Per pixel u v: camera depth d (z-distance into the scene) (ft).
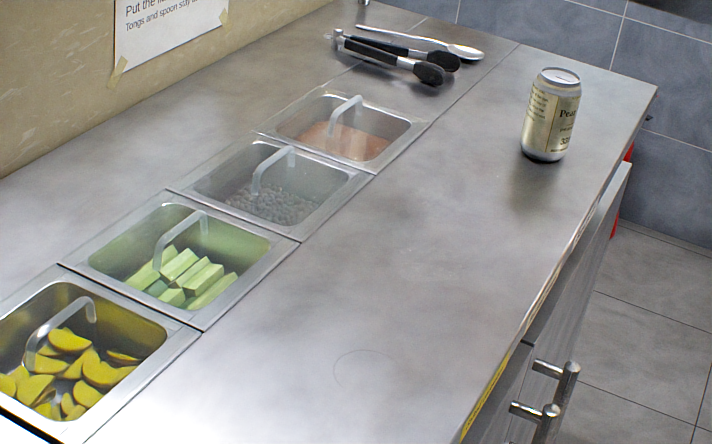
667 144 8.965
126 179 3.506
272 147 3.864
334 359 2.789
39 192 3.351
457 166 3.932
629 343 7.758
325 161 3.798
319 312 2.974
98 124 3.870
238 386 2.634
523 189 3.837
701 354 7.739
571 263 4.332
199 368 2.675
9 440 2.327
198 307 3.064
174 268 3.303
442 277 3.227
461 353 2.888
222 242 3.367
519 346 3.757
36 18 3.290
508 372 3.610
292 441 2.479
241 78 4.412
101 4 3.607
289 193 3.907
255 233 3.289
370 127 4.324
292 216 3.737
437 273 3.243
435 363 2.832
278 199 3.844
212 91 4.252
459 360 2.858
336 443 2.494
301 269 3.161
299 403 2.608
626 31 8.665
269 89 4.345
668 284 8.608
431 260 3.307
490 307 3.112
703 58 8.435
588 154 4.198
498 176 3.904
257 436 2.477
